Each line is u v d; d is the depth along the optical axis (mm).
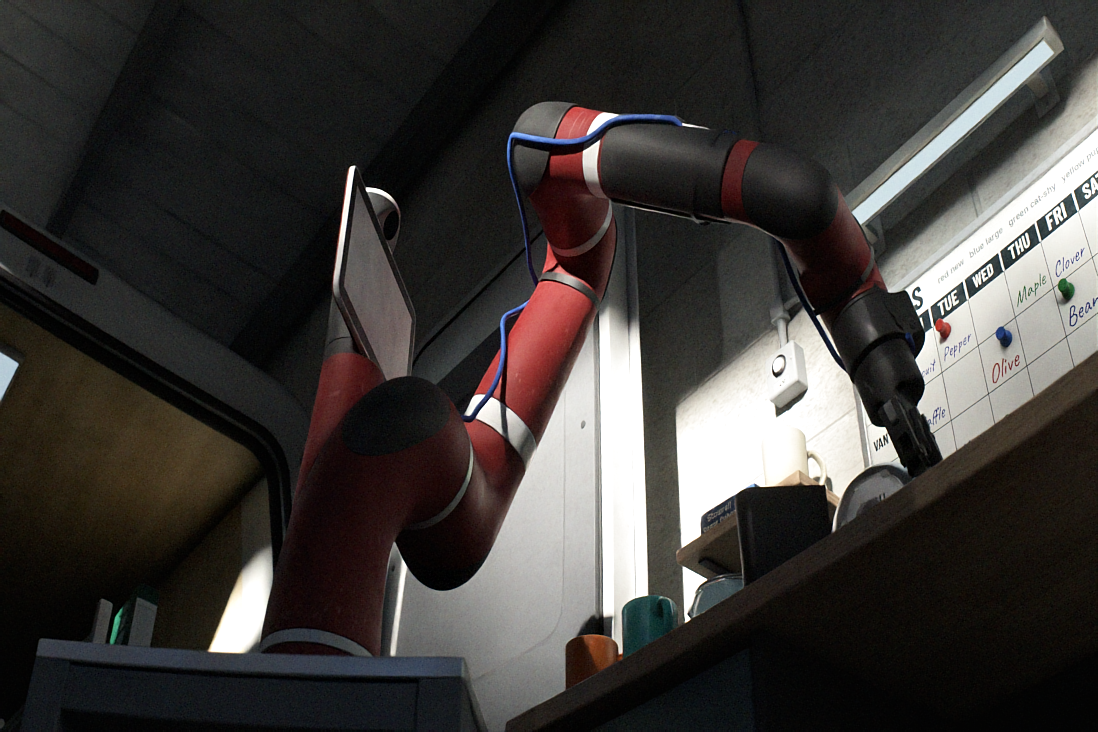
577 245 1527
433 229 3574
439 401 1260
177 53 3651
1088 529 1011
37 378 2897
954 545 1036
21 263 2695
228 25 3562
